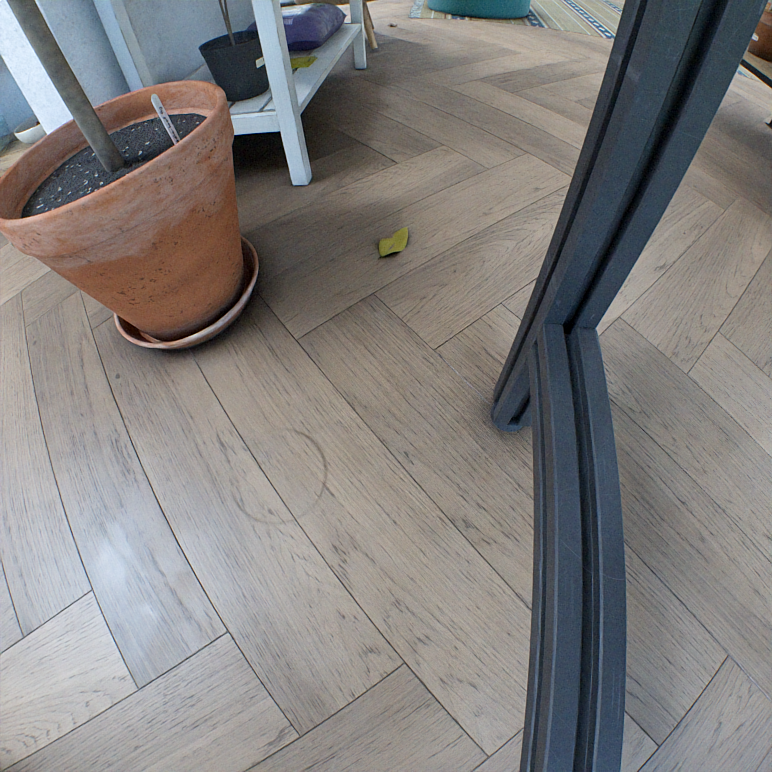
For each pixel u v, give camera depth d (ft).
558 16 5.475
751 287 2.023
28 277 2.306
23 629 1.212
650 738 0.998
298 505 1.507
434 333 1.884
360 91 3.390
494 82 3.490
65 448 1.640
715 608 1.201
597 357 0.935
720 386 1.687
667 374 1.733
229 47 1.910
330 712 1.129
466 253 2.150
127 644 1.223
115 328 1.995
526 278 2.049
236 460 1.603
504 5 4.862
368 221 2.313
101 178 1.284
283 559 1.404
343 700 1.150
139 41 1.887
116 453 1.625
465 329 1.891
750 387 1.676
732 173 2.733
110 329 1.994
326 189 2.507
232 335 1.925
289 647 1.244
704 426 1.589
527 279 2.045
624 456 1.546
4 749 0.940
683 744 0.964
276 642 1.252
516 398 1.369
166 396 1.766
